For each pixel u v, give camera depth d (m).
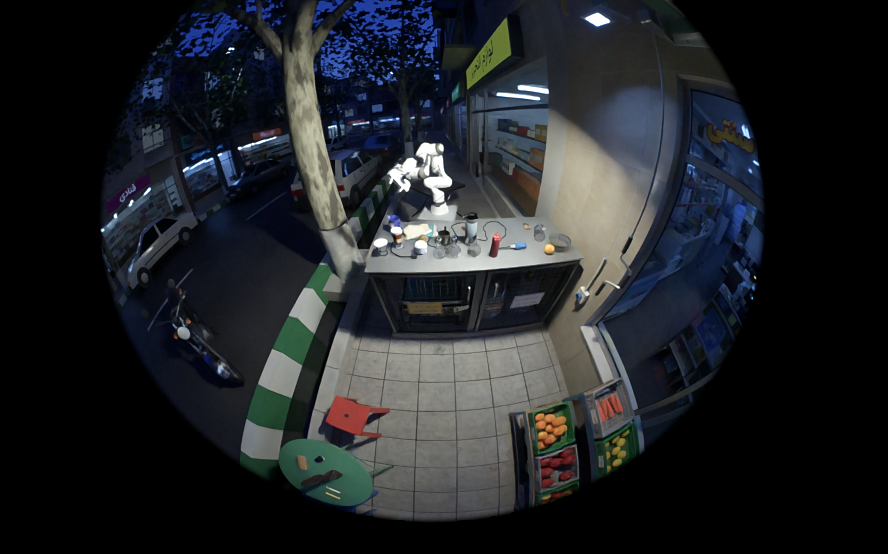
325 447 0.330
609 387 0.497
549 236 1.305
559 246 1.224
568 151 1.347
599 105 0.854
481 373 1.318
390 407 1.032
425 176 1.481
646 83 0.418
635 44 0.330
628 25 0.275
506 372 1.287
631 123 0.640
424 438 0.759
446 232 1.465
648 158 0.584
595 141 0.998
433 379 1.301
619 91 0.637
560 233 1.325
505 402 1.011
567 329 1.277
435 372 1.367
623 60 0.484
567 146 1.348
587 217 1.191
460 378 1.294
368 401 1.067
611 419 0.280
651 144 0.541
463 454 0.587
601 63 0.665
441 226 1.657
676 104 0.293
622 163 0.792
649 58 0.304
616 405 0.353
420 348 1.611
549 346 1.436
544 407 0.673
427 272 1.188
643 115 0.534
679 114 0.307
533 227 1.554
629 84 0.538
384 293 1.404
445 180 1.790
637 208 0.710
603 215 1.013
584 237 1.228
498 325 1.690
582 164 1.193
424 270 1.199
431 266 1.229
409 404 1.070
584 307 1.123
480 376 1.291
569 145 1.317
